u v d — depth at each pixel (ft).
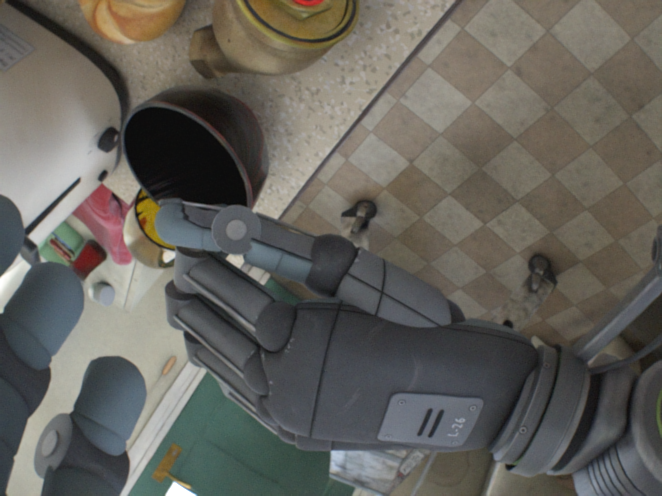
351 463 4.504
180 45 1.158
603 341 0.641
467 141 4.455
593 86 3.487
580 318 5.359
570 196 4.336
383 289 0.653
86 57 1.245
